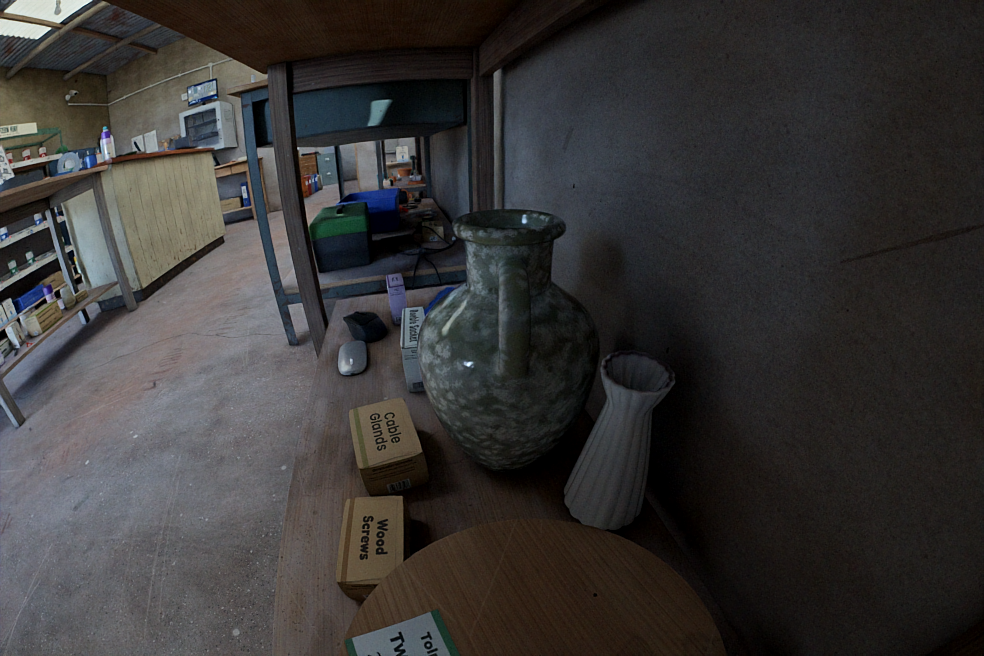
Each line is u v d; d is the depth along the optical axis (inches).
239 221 151.42
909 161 4.37
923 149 3.91
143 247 61.04
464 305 14.59
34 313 31.37
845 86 5.24
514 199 32.88
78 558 13.59
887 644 4.36
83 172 36.28
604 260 19.52
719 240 11.39
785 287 9.03
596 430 13.97
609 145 16.75
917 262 4.84
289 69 23.42
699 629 7.07
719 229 11.28
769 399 10.10
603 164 17.69
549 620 7.85
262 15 12.80
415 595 8.42
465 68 28.04
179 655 11.49
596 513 14.45
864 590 5.78
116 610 11.94
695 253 12.72
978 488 3.19
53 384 32.41
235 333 47.58
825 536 7.59
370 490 16.03
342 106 33.45
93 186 41.72
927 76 3.04
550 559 9.50
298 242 31.38
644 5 11.01
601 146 17.47
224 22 11.85
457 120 38.06
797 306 8.69
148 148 120.02
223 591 16.39
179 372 38.08
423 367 15.19
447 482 17.54
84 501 18.33
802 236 8.07
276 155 26.71
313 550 13.52
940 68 2.63
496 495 16.89
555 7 13.27
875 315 6.22
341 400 22.96
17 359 24.93
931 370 4.74
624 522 14.65
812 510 8.22
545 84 21.97
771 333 9.80
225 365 39.96
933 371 4.69
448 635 7.45
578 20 15.98
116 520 18.15
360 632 7.27
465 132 50.14
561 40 18.37
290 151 26.98
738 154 9.59
